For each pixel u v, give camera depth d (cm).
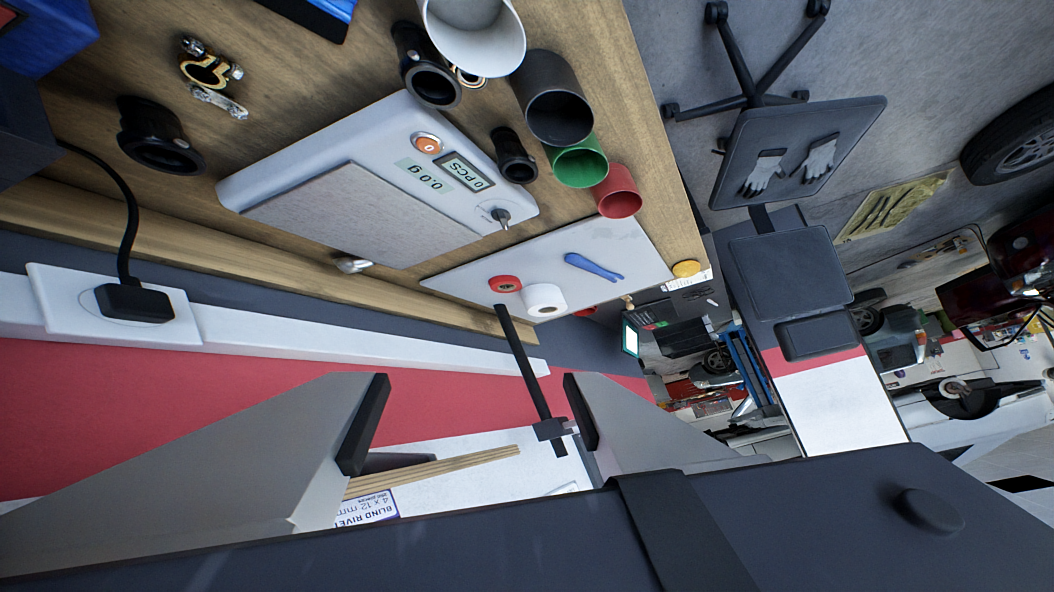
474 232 51.9
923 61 135.4
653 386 790.6
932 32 123.9
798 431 220.1
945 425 337.2
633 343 172.2
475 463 40.6
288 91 32.4
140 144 29.3
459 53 30.0
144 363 36.8
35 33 22.5
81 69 27.6
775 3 102.0
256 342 42.5
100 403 33.3
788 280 139.8
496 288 74.6
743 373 568.4
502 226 50.0
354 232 45.7
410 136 35.4
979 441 341.4
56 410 31.0
